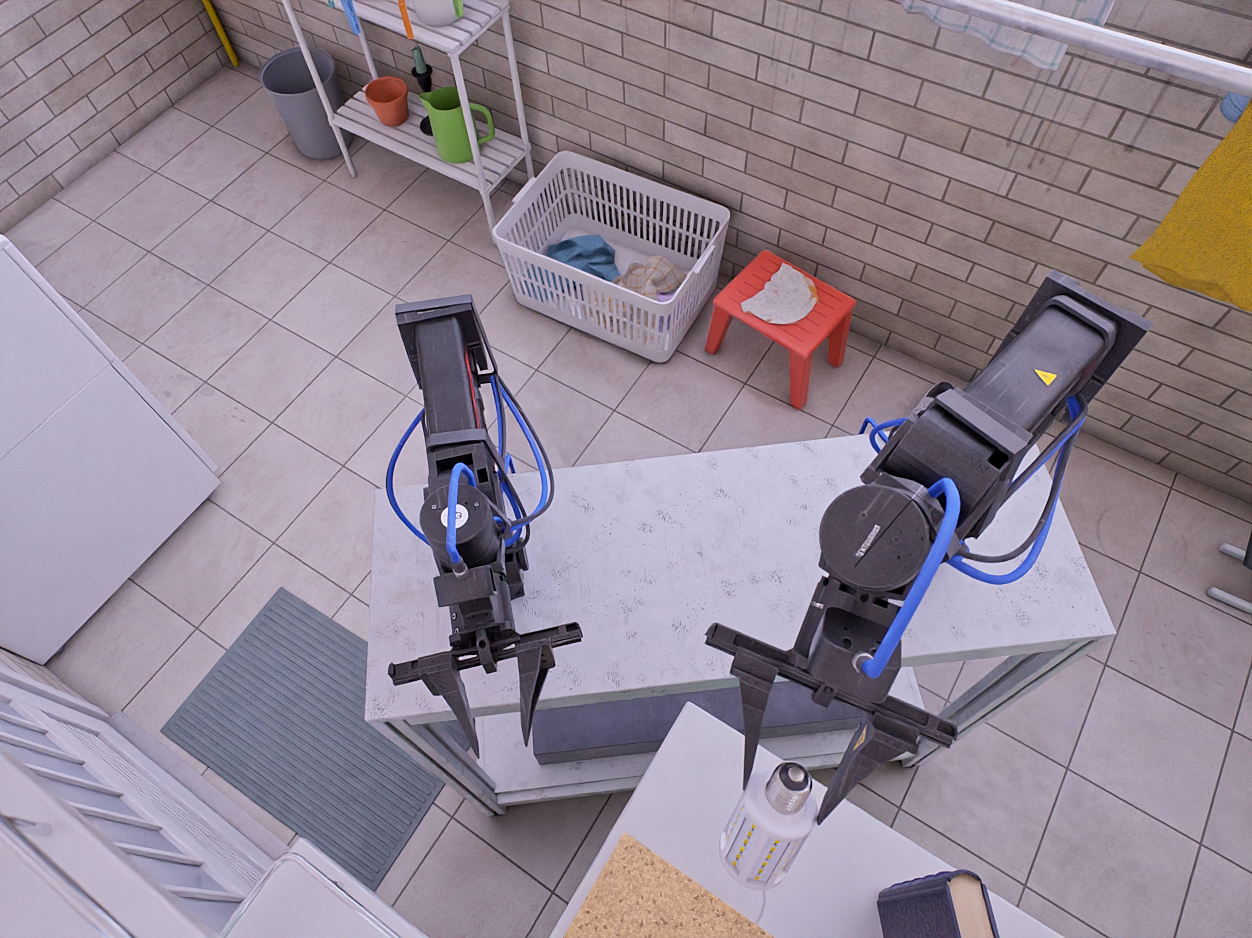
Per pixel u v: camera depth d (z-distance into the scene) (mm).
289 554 2051
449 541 658
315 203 2647
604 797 1744
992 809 1703
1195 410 1892
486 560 775
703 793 936
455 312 959
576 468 1148
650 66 2005
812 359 2269
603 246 2341
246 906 596
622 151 2278
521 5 2087
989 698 1281
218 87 2948
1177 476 2051
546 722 1579
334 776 1785
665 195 2257
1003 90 1586
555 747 1556
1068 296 686
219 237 2590
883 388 2213
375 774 1783
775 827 558
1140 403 1960
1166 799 1700
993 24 1272
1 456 1589
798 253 2200
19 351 1525
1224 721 1769
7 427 1572
